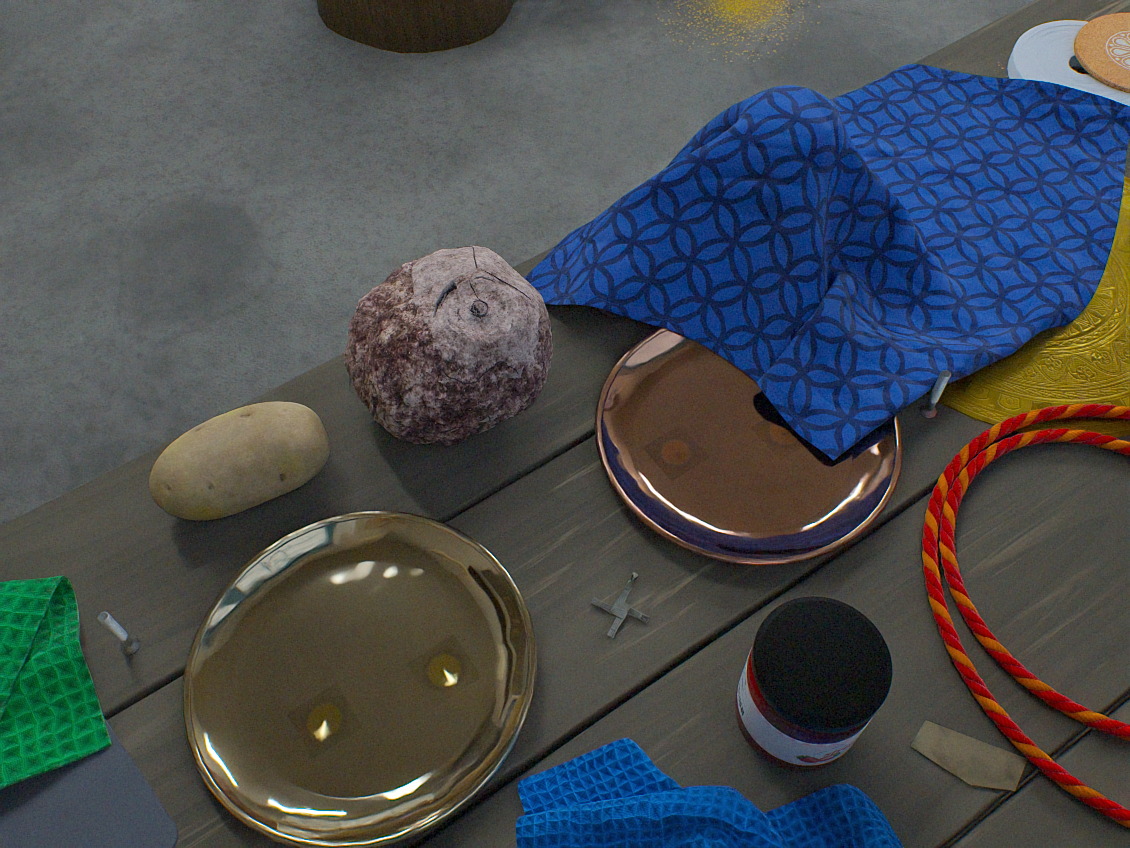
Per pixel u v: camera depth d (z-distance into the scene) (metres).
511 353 0.591
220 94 2.130
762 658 0.489
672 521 0.610
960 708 0.556
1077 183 0.772
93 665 0.574
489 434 0.656
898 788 0.533
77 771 0.539
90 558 0.610
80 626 0.587
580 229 0.732
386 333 0.593
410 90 2.134
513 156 2.022
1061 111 0.805
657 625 0.583
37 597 0.571
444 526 0.602
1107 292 0.715
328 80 2.153
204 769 0.526
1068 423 0.655
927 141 0.800
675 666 0.579
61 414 1.690
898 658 0.572
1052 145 0.795
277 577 0.593
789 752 0.512
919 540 0.612
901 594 0.593
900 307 0.707
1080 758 0.541
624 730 0.551
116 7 2.293
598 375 0.681
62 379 1.730
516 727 0.536
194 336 1.778
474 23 2.190
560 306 0.715
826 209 0.679
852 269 0.711
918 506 0.625
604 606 0.587
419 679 0.564
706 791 0.501
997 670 0.568
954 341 0.687
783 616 0.501
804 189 0.654
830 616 0.501
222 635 0.572
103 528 0.621
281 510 0.627
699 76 2.150
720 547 0.597
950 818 0.525
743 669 0.535
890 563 0.604
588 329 0.703
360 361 0.613
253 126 2.076
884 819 0.511
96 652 0.578
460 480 0.638
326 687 0.562
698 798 0.497
